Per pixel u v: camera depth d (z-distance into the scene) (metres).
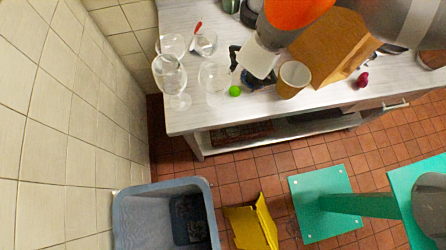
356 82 0.693
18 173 0.363
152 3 0.797
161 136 1.515
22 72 0.407
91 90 0.727
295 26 0.364
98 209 0.634
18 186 0.354
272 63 0.482
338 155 1.503
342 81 0.711
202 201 1.234
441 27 0.215
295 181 1.399
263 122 1.343
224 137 1.296
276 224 1.312
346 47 0.490
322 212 1.333
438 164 0.629
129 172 0.950
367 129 1.592
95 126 0.718
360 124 1.363
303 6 0.318
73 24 0.644
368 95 0.694
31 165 0.400
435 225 0.502
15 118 0.375
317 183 1.407
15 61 0.388
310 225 1.300
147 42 0.998
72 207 0.510
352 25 0.445
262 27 0.403
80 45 0.684
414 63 0.767
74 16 0.653
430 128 1.618
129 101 1.116
